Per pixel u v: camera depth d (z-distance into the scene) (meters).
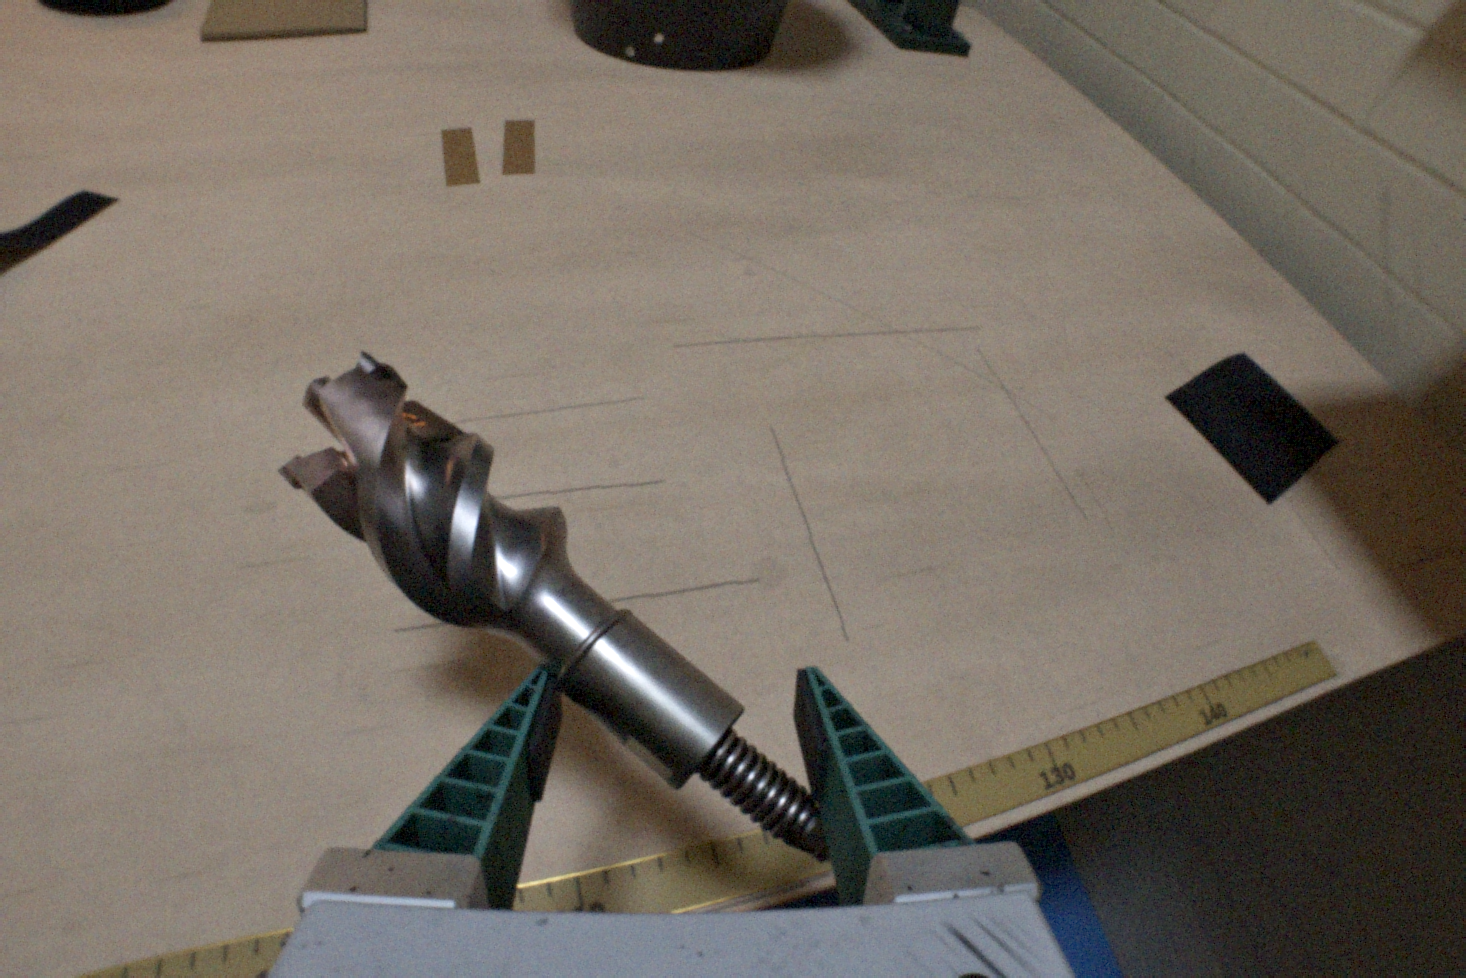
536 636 0.159
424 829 0.114
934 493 0.368
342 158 0.476
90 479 0.295
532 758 0.141
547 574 0.162
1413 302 0.534
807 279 0.460
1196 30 0.677
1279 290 0.586
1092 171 0.655
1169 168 0.750
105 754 0.231
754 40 0.638
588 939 0.079
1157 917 0.903
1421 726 0.567
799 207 0.513
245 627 0.269
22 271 0.366
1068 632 0.330
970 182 0.586
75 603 0.261
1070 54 0.854
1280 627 0.352
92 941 0.199
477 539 0.155
